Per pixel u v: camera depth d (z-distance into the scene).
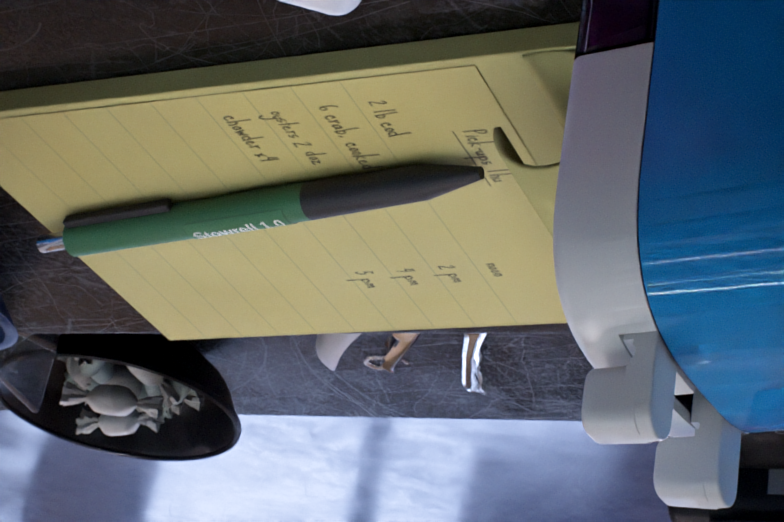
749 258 0.253
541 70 0.384
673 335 0.264
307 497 3.411
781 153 0.254
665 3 0.279
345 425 3.052
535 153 0.416
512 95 0.396
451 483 3.217
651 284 0.261
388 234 0.463
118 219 0.471
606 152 0.270
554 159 0.417
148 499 3.578
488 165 0.424
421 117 0.410
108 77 0.430
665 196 0.261
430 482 3.230
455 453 3.084
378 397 0.872
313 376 0.862
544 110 0.399
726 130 0.261
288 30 0.400
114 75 0.429
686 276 0.258
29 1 0.407
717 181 0.257
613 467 3.023
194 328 0.536
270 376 0.870
